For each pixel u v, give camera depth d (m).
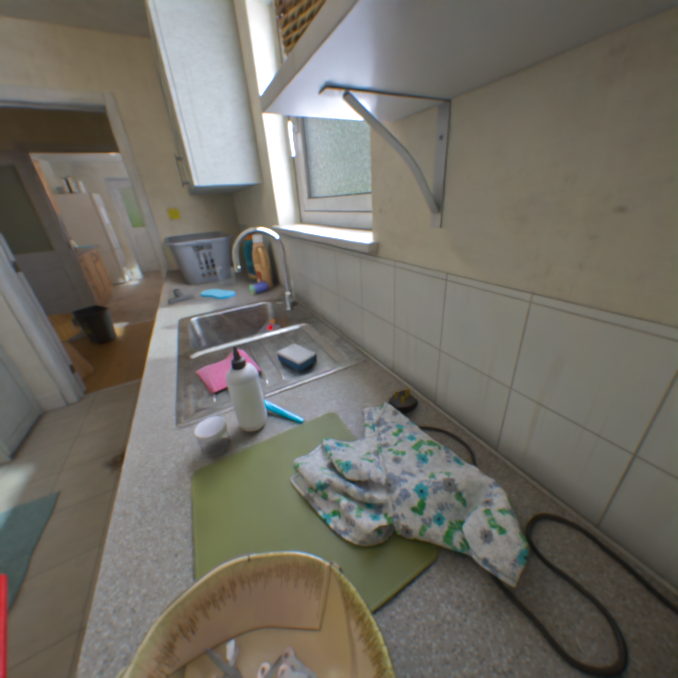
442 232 0.499
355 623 0.278
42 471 1.620
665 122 0.250
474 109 0.396
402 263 0.606
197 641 0.276
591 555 0.354
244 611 0.301
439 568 0.352
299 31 0.323
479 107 0.389
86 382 2.459
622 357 0.313
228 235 1.804
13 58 1.531
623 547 0.359
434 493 0.388
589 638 0.290
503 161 0.379
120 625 0.324
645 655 0.277
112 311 4.221
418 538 0.369
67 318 2.393
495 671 0.274
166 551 0.391
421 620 0.311
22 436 1.821
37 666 0.913
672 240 0.264
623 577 0.332
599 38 0.273
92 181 5.649
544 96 0.322
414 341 0.638
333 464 0.491
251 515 0.424
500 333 0.440
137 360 2.764
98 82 1.707
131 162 1.888
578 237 0.327
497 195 0.397
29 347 1.966
